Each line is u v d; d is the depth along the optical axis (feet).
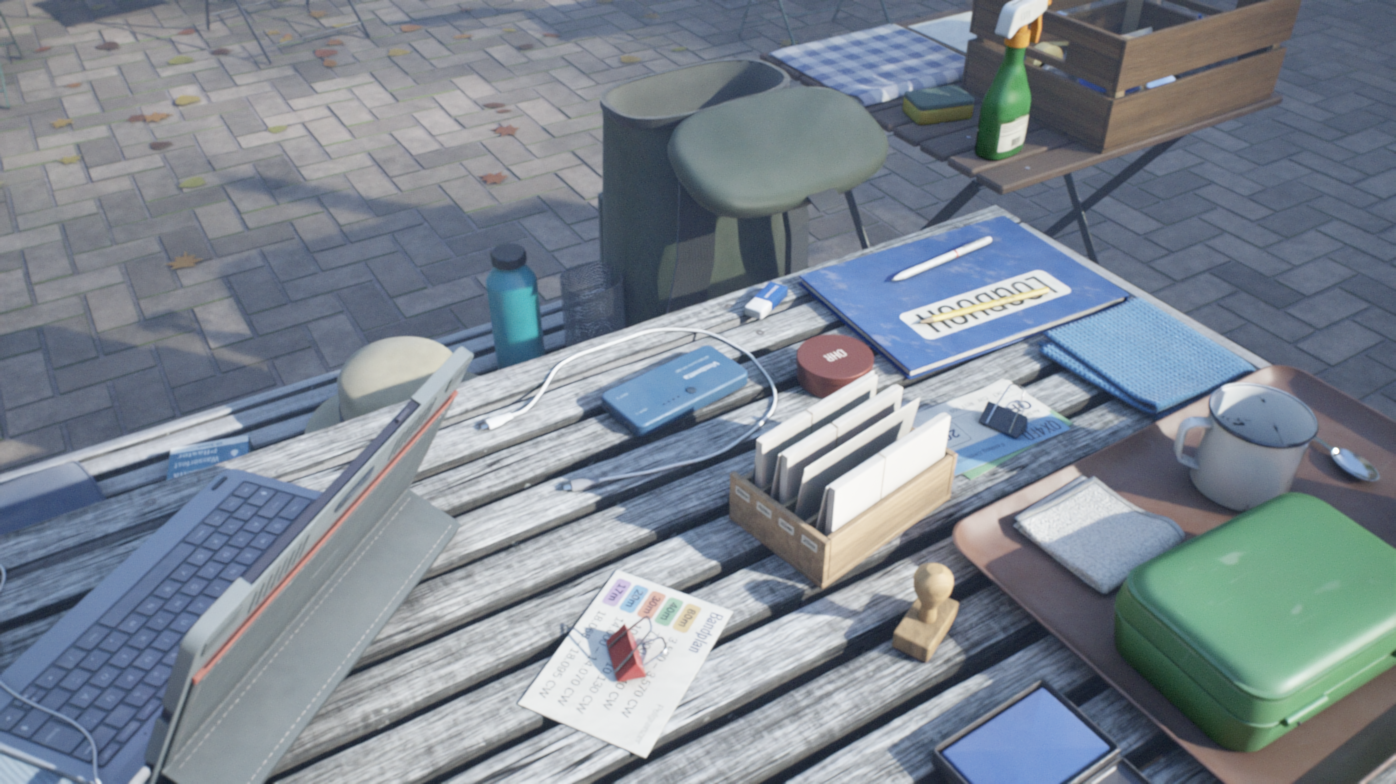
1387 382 7.879
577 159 10.823
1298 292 8.853
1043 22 5.440
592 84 12.309
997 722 2.582
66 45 13.306
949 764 2.507
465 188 10.306
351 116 11.619
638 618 2.889
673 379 3.642
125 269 9.181
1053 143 5.509
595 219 9.825
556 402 3.631
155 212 9.952
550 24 13.875
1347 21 13.905
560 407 3.610
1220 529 2.797
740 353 3.854
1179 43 5.286
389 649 2.838
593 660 2.780
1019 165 5.313
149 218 9.882
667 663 2.772
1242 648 2.487
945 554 3.078
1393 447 3.406
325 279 9.025
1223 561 2.700
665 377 3.651
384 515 2.961
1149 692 2.689
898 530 3.127
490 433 3.505
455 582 2.999
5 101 11.962
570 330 5.259
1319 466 3.350
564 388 3.692
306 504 3.205
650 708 2.664
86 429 7.491
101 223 9.783
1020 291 4.093
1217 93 5.668
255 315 8.598
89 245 9.478
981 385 3.700
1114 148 5.434
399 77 12.480
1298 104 11.826
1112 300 4.047
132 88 12.240
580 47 13.261
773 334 3.944
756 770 2.536
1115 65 5.165
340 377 4.872
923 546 3.182
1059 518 3.123
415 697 2.700
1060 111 5.529
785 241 5.164
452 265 9.209
